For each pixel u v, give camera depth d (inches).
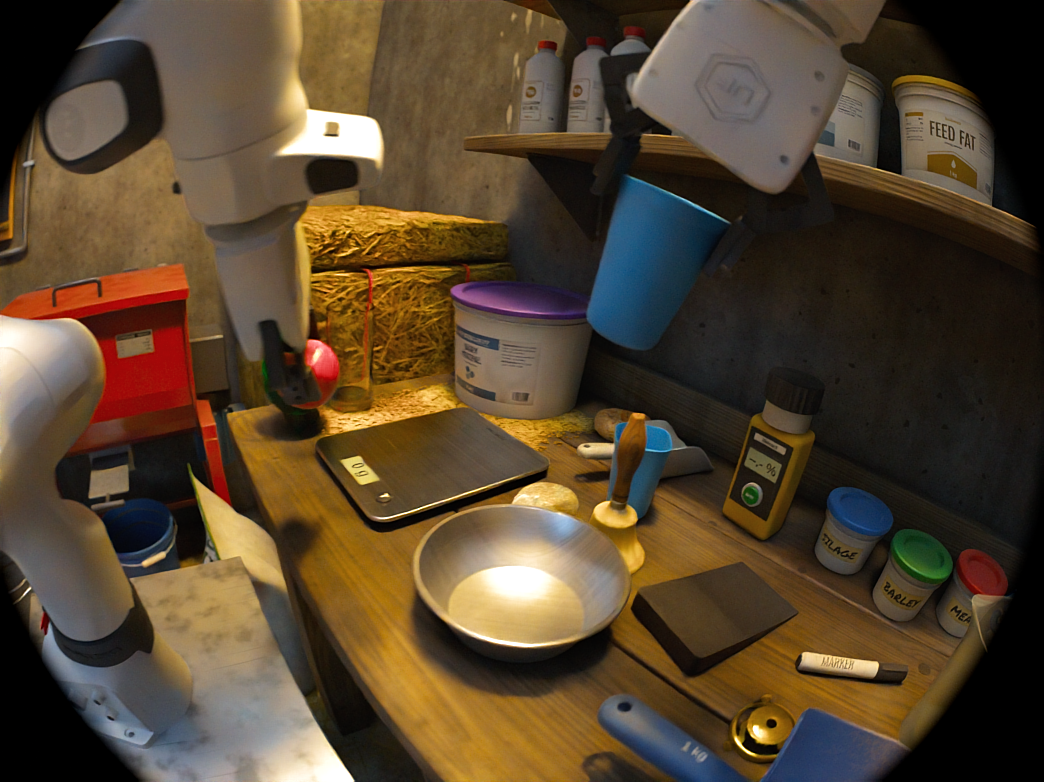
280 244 10.80
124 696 10.46
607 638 15.61
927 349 18.20
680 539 20.93
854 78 13.40
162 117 7.00
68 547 9.20
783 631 15.18
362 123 10.83
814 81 7.00
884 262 19.45
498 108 40.06
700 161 19.43
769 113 7.89
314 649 31.74
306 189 9.92
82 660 9.68
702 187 27.34
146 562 41.84
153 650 12.85
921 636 13.13
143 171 43.75
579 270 36.50
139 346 36.25
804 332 24.05
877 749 6.71
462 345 31.17
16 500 6.87
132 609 12.13
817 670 12.69
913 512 18.68
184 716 12.97
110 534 44.90
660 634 15.12
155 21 5.28
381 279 33.62
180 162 8.19
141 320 35.72
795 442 18.85
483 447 26.01
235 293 10.90
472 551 17.90
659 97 9.02
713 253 10.54
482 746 10.98
